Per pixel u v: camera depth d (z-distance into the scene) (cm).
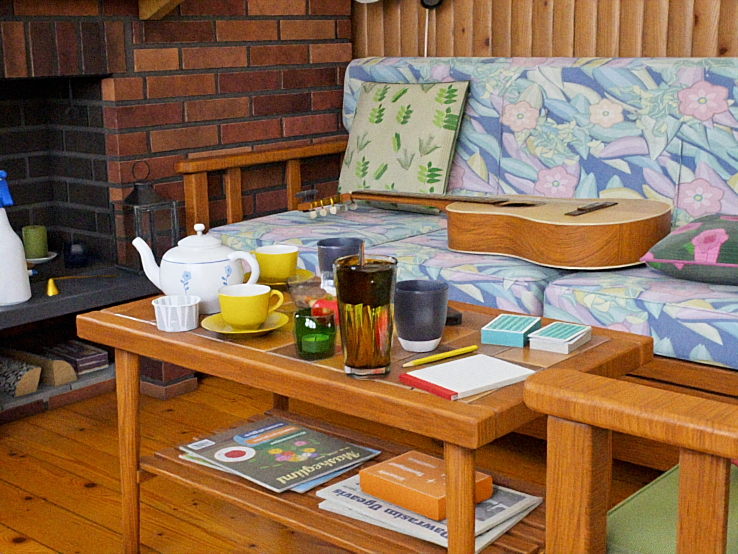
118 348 176.5
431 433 135.3
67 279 266.8
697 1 273.4
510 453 238.7
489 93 292.9
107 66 271.7
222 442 193.9
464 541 140.2
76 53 264.6
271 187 320.2
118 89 275.0
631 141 267.5
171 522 208.0
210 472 183.4
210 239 181.5
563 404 103.5
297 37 319.6
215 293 178.8
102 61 271.0
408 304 155.2
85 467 235.2
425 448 242.3
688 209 259.1
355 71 324.2
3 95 285.3
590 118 274.5
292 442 192.8
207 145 299.0
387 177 296.5
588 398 102.0
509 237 233.4
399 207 297.5
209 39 295.0
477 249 238.5
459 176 301.4
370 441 195.8
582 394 102.7
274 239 267.5
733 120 249.7
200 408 270.7
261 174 315.9
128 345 174.2
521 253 230.5
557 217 225.2
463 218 238.8
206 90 296.4
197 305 172.7
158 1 270.7
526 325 163.0
